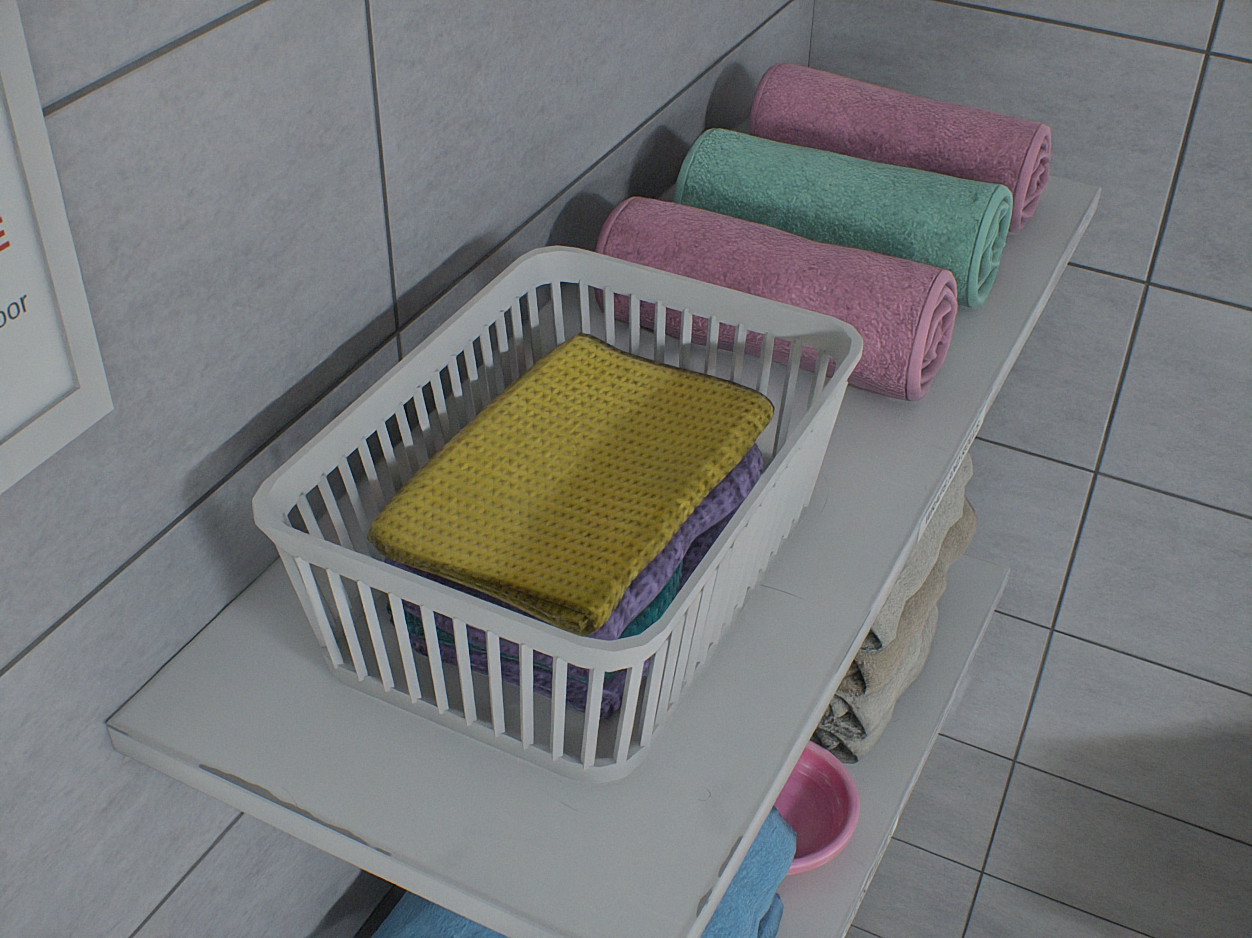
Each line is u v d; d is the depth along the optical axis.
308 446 0.621
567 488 0.653
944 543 1.140
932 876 1.733
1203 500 1.277
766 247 0.819
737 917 0.857
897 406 0.820
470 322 0.710
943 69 1.167
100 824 0.649
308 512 0.623
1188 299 1.179
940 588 1.112
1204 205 1.129
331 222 0.672
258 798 0.600
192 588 0.660
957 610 1.224
